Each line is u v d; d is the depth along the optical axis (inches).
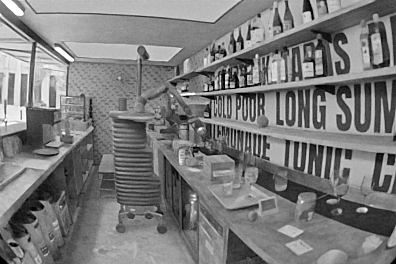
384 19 35.38
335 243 23.94
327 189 46.56
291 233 31.15
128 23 95.84
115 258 59.18
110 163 138.32
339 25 44.64
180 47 141.21
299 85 50.16
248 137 88.69
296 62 64.70
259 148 80.52
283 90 70.13
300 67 62.92
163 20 93.50
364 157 38.43
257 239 31.18
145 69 207.11
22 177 45.95
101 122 189.60
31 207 50.52
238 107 98.40
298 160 60.02
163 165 117.38
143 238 77.95
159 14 87.50
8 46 112.62
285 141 66.93
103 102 192.27
